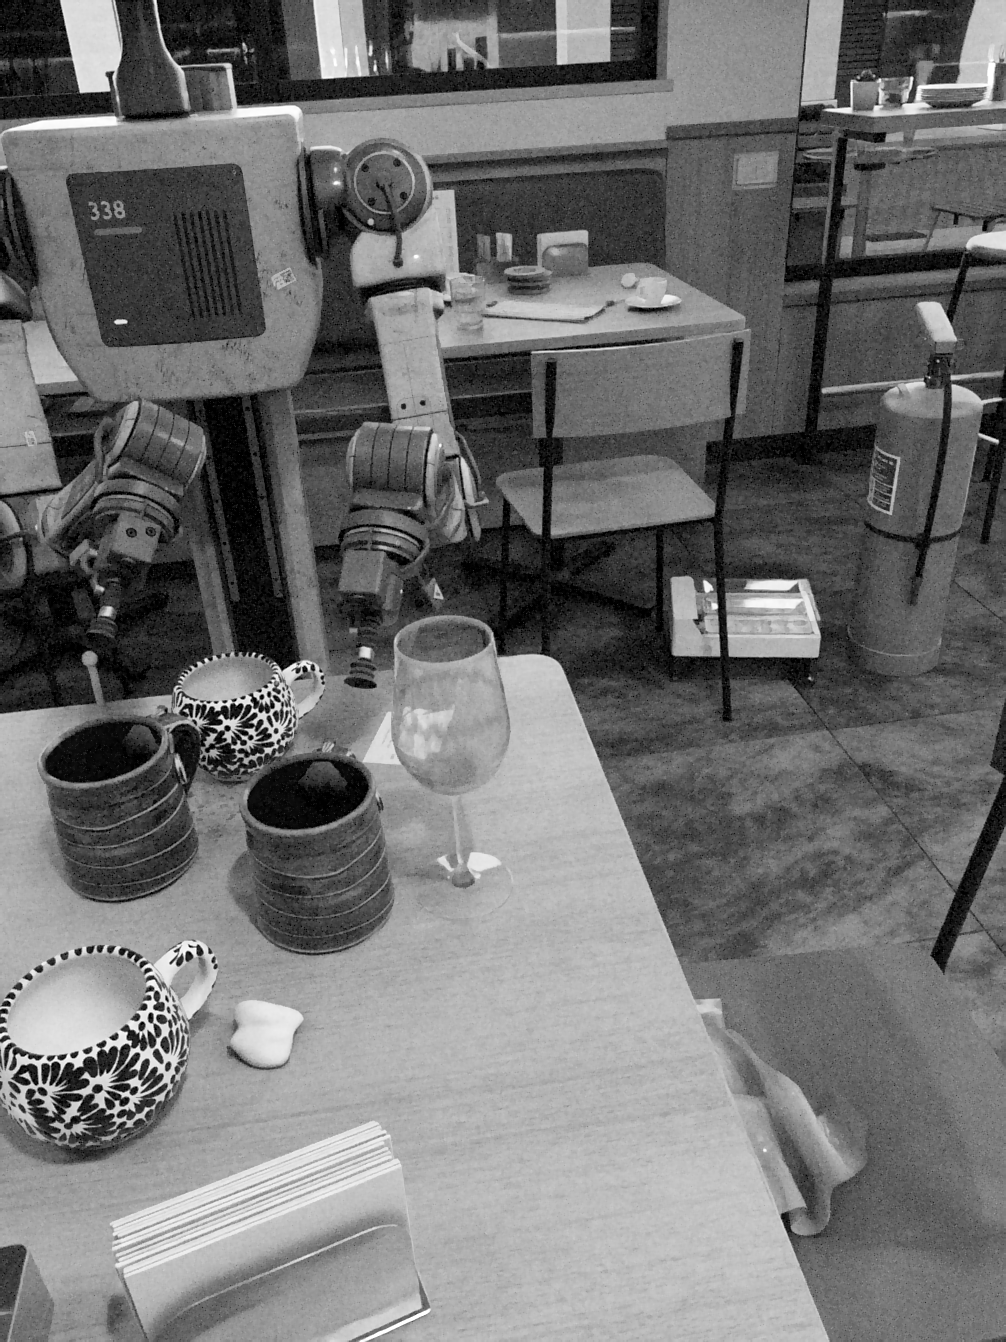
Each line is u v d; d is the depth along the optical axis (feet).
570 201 10.242
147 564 2.691
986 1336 2.579
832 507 10.758
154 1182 1.940
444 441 3.762
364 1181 1.556
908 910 5.880
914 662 7.903
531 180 10.141
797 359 11.535
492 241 10.277
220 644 5.081
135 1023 1.912
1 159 9.481
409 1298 1.693
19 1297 1.609
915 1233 2.805
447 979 2.325
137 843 2.520
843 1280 2.709
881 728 7.390
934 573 7.557
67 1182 1.949
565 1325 1.692
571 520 7.000
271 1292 1.550
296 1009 2.273
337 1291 1.611
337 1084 2.104
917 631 7.782
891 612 7.745
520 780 2.932
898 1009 3.438
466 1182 1.911
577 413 6.245
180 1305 1.519
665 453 10.131
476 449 9.817
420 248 3.691
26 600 6.485
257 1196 1.548
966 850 6.277
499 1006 2.254
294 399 9.600
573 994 2.272
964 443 7.098
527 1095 2.061
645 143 10.094
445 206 8.529
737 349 6.236
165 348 3.743
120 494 2.776
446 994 2.289
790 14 9.905
